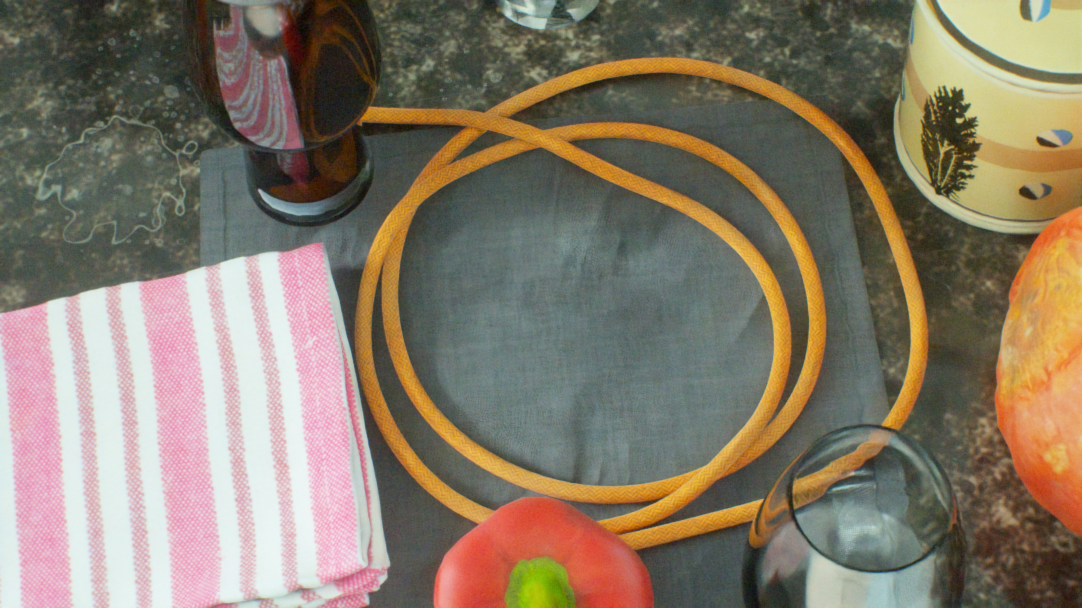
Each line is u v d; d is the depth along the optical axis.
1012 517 0.918
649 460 0.935
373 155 1.015
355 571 0.879
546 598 0.826
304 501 0.910
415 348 0.965
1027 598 0.900
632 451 0.937
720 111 1.021
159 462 0.928
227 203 1.005
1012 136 0.919
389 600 0.907
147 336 0.955
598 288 0.977
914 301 0.961
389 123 1.021
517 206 1.000
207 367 0.950
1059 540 0.912
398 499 0.930
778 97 1.017
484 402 0.951
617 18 1.051
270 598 0.885
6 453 0.934
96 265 0.993
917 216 0.991
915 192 0.997
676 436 0.940
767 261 0.981
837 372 0.952
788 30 1.044
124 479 0.924
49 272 0.992
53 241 1.000
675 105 1.025
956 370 0.952
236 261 0.964
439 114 1.012
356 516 0.894
